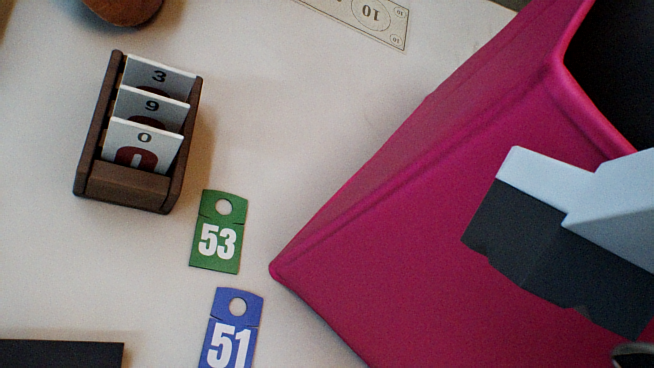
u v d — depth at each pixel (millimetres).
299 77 509
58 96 405
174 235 400
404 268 307
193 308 386
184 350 373
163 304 378
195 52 471
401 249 297
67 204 378
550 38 222
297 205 454
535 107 202
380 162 393
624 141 189
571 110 193
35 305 347
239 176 442
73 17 435
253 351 390
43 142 388
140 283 378
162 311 376
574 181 61
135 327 366
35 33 417
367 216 300
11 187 368
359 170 492
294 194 457
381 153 473
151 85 370
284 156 468
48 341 331
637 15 417
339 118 510
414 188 264
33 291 349
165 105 349
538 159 68
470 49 632
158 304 377
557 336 270
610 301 65
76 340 349
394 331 357
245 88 478
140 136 339
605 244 61
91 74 423
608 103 472
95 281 366
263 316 405
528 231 64
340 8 567
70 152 393
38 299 349
